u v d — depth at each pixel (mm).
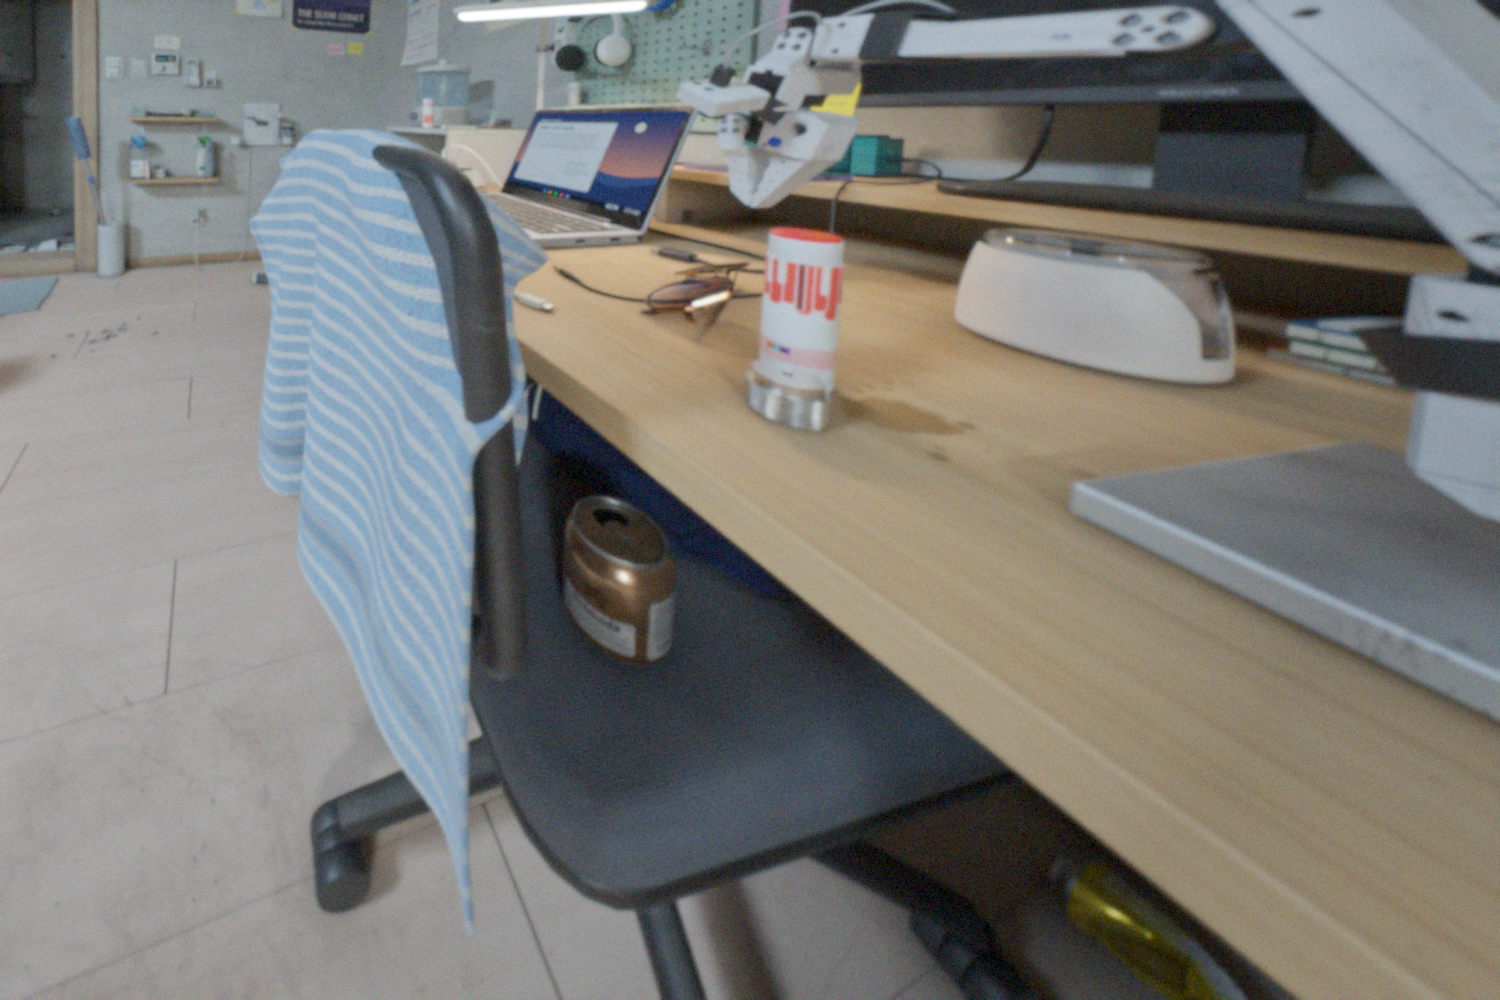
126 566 742
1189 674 124
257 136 2324
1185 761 107
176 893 430
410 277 255
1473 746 110
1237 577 144
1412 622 126
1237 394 256
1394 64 149
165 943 404
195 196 2277
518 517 215
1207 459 205
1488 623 126
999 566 154
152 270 2183
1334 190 376
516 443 265
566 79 1188
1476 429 139
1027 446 212
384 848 458
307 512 377
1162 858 100
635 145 625
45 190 3558
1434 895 88
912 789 261
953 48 245
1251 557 144
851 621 149
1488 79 141
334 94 2433
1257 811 99
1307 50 161
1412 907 87
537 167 794
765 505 177
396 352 280
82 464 959
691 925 416
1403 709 117
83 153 1939
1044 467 199
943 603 142
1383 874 91
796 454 205
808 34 311
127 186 2193
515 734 274
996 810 488
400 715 264
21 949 400
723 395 249
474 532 220
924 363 285
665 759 261
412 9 2097
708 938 409
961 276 453
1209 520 158
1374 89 151
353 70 2453
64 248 2503
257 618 667
